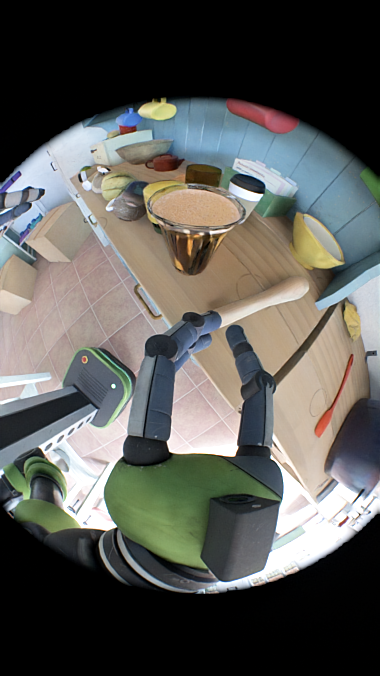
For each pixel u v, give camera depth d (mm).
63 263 1031
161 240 206
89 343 1014
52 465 103
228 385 197
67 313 1009
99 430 961
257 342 206
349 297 244
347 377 214
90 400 738
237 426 1063
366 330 223
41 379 812
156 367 64
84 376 751
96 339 1022
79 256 1054
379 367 194
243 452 60
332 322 227
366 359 238
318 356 216
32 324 951
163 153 200
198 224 99
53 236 631
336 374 219
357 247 126
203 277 206
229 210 104
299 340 213
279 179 131
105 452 943
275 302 188
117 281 1070
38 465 72
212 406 1060
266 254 221
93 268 1058
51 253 824
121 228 203
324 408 211
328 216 141
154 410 52
